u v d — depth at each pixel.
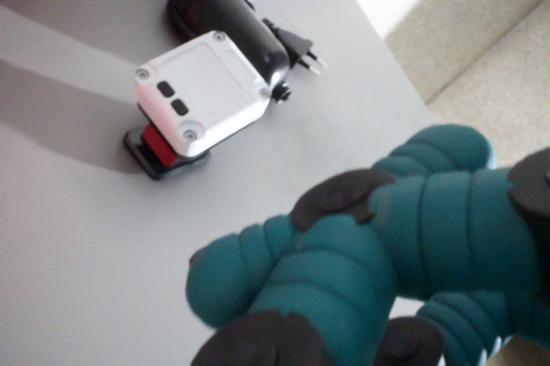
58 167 0.240
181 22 0.333
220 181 0.292
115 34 0.313
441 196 0.076
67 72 0.275
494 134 1.079
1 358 0.184
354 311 0.070
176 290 0.238
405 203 0.078
